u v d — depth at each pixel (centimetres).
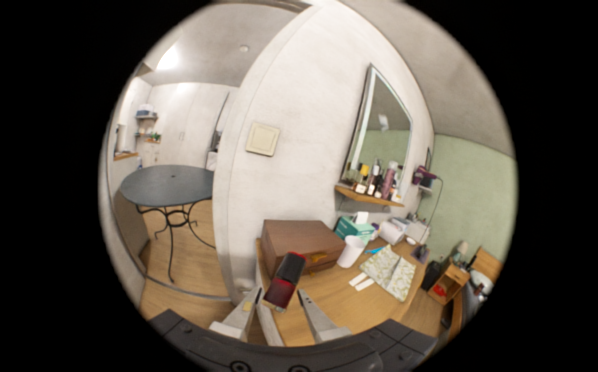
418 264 36.0
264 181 33.9
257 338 27.5
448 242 80.0
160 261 32.9
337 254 30.9
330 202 47.5
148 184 26.4
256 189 33.6
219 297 45.9
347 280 28.0
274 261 21.2
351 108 38.0
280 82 25.6
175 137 110.8
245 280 42.3
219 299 44.3
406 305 15.4
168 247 51.1
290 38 18.5
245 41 51.5
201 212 128.6
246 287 44.1
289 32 16.8
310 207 44.0
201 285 45.8
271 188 35.5
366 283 26.8
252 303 6.5
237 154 28.2
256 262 38.9
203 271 58.5
